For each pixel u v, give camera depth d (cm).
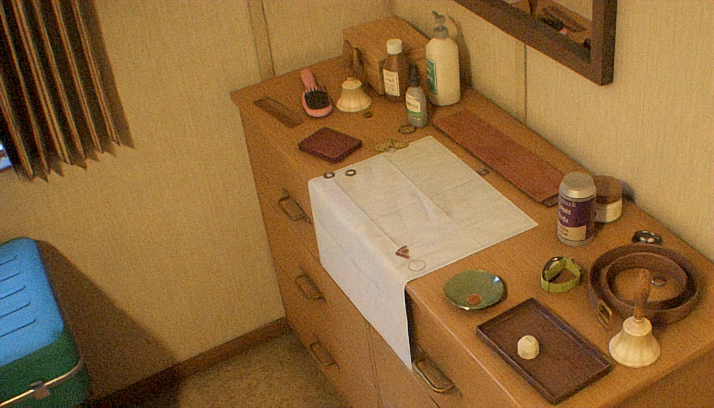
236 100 206.3
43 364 169.5
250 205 237.2
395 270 156.3
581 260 156.6
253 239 244.2
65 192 203.2
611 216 163.3
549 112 182.8
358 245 166.3
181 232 229.4
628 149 164.7
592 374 134.0
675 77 144.8
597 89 165.2
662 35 143.0
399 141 187.6
